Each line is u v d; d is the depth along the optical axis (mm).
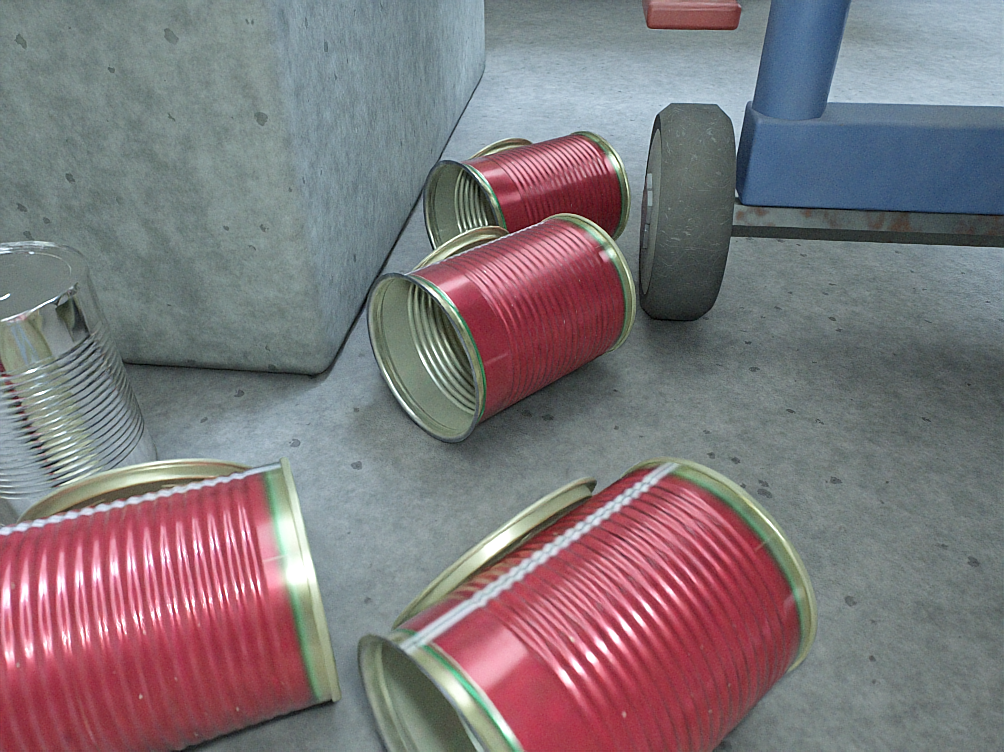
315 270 396
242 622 217
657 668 196
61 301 293
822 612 301
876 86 930
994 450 379
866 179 415
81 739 208
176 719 217
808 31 376
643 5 481
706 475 244
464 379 421
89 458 326
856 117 404
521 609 201
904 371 435
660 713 194
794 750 255
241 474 253
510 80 964
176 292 403
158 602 213
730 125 414
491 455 378
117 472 250
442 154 740
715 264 407
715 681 206
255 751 256
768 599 221
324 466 373
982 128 393
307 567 224
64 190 374
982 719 264
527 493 356
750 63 1028
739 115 837
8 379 289
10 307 290
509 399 370
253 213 370
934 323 478
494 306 349
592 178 499
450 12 719
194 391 424
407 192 589
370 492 358
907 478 363
